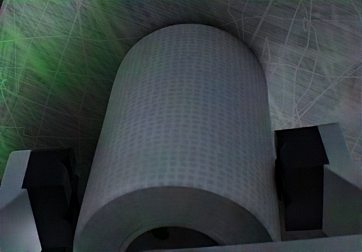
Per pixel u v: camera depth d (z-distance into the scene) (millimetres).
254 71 193
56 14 213
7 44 221
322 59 201
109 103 194
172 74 178
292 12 197
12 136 237
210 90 171
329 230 152
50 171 164
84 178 229
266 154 164
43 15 214
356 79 202
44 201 161
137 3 206
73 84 223
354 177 140
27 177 163
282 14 198
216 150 150
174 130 156
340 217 146
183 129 156
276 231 144
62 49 218
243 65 190
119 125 170
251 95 179
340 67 201
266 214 143
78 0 210
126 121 169
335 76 203
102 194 149
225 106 166
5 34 220
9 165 169
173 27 204
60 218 163
